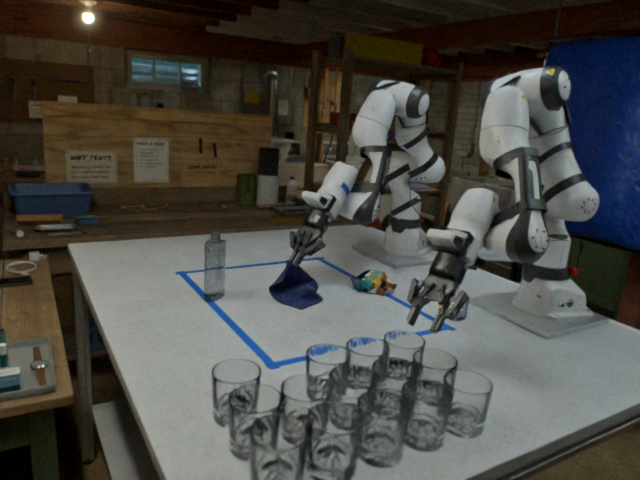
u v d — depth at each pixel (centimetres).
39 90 437.2
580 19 272.4
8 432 118.8
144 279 156.6
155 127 297.0
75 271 178.0
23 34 424.0
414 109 164.4
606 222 228.3
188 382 101.6
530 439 91.3
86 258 172.2
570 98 246.8
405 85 166.7
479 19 331.2
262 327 129.2
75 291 187.2
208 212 295.6
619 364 123.1
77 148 279.3
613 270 393.2
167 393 97.3
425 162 188.2
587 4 268.6
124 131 289.1
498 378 112.2
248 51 521.4
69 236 226.7
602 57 233.0
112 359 112.3
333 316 139.3
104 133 284.2
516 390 107.7
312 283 155.3
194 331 124.1
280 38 525.8
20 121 437.9
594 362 123.2
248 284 159.0
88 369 196.5
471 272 188.4
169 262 174.4
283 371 108.6
